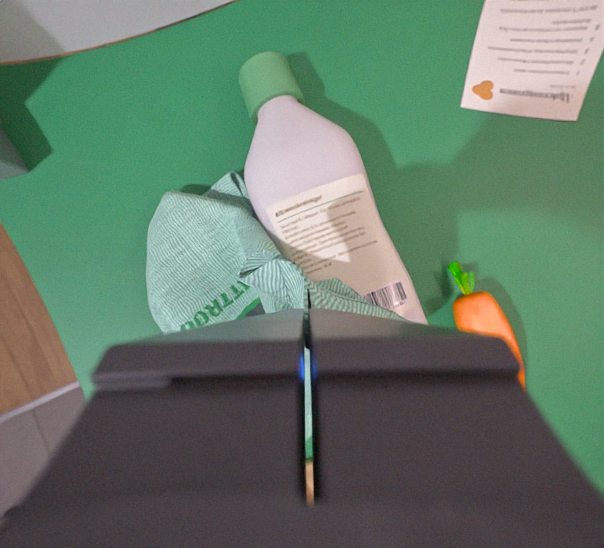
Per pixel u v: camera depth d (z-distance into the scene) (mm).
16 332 1209
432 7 366
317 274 279
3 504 1198
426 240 360
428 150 362
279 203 286
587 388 363
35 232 340
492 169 365
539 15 369
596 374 364
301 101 328
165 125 349
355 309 182
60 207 342
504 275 363
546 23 369
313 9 360
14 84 344
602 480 361
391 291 278
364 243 283
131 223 345
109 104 347
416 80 364
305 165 288
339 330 58
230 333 58
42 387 1208
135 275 344
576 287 366
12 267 1214
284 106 306
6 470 1200
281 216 286
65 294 340
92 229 343
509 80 367
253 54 356
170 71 351
